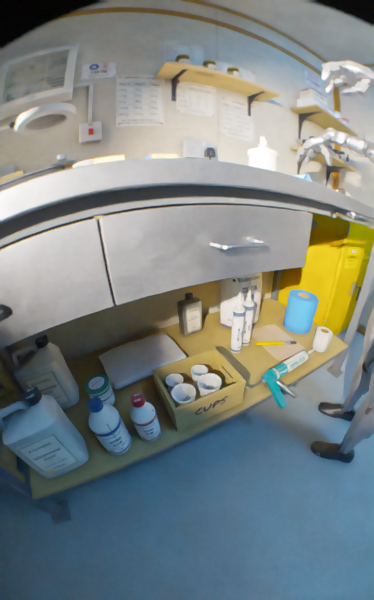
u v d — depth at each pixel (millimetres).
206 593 436
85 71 226
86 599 364
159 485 738
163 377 783
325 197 358
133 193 247
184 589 446
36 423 422
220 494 714
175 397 711
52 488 497
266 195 346
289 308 1073
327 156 509
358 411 637
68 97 288
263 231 378
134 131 542
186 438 678
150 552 541
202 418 706
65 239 226
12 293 220
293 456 817
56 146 433
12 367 829
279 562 504
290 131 783
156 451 634
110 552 523
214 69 364
